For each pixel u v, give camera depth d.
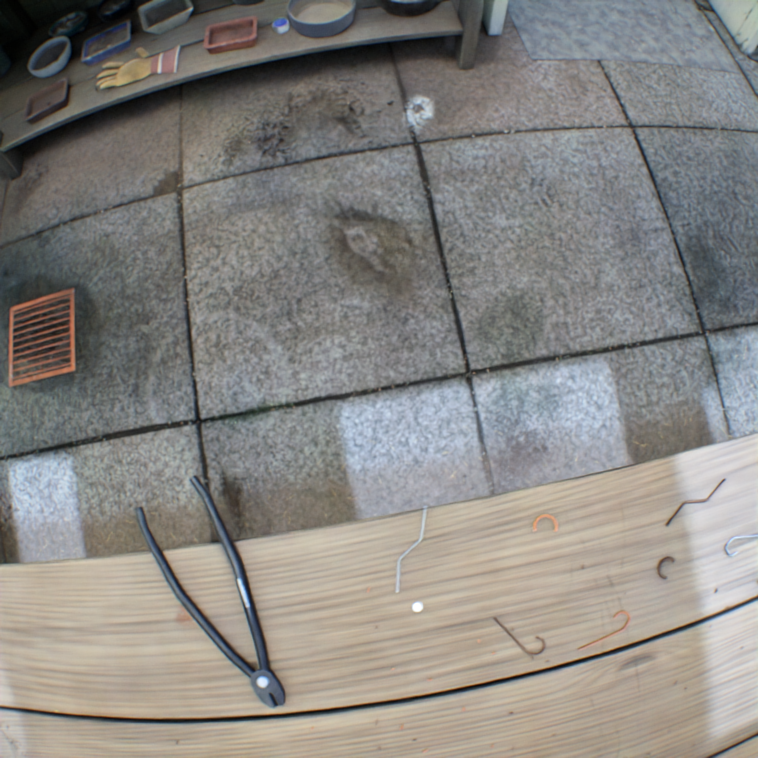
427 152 1.519
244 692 0.470
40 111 1.333
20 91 1.412
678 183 1.510
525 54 1.593
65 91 1.343
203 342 1.421
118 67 1.387
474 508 0.500
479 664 0.475
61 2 1.476
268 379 1.404
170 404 1.392
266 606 0.485
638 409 1.388
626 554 0.492
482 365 1.410
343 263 1.458
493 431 1.380
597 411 1.388
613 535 0.495
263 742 0.460
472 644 0.478
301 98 1.557
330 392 1.398
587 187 1.501
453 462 1.367
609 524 0.497
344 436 1.378
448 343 1.419
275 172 1.509
